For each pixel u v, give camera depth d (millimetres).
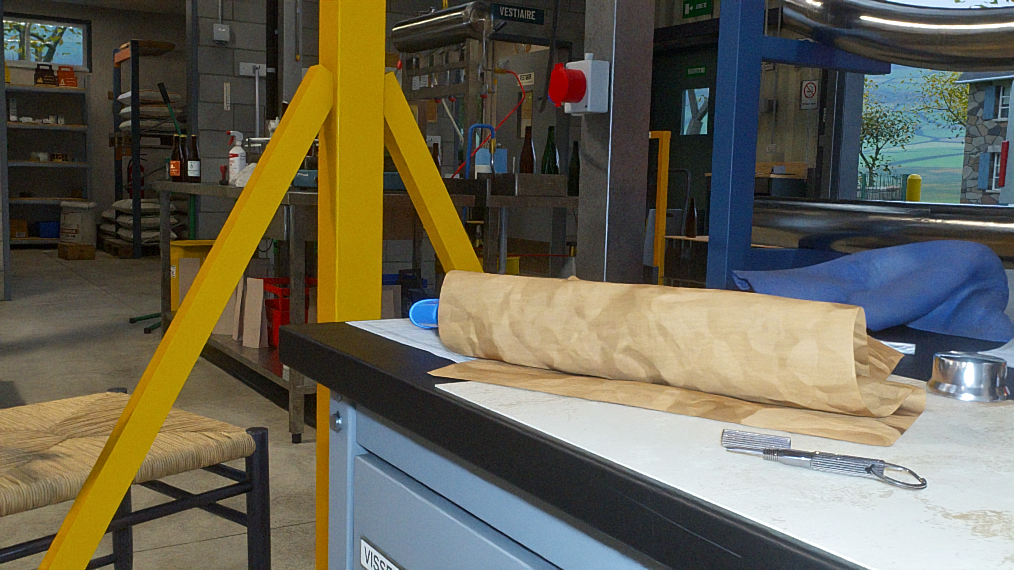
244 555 2333
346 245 1322
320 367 674
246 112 7242
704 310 506
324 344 670
